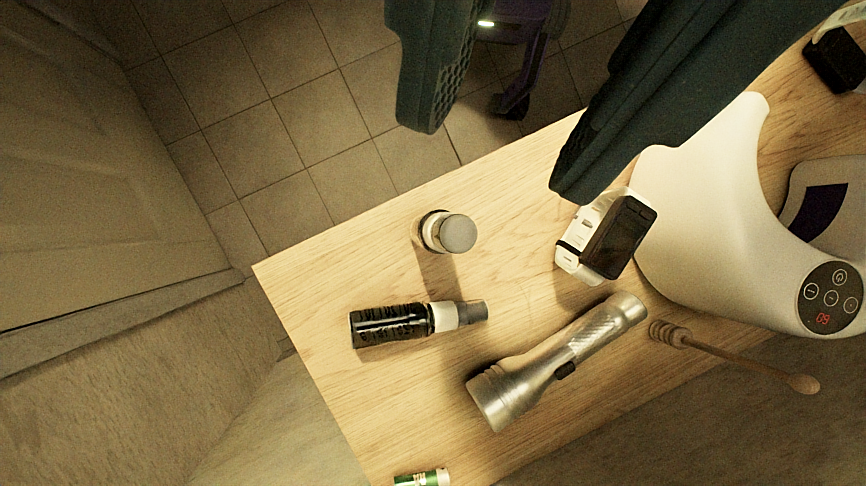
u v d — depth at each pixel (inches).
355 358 10.91
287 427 23.63
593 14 44.87
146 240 30.81
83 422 18.52
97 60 35.65
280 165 42.80
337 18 41.71
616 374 11.93
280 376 36.13
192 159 41.67
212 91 41.11
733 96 2.03
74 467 17.18
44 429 16.72
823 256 8.27
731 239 8.31
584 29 44.95
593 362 11.79
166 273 30.64
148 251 29.72
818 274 8.21
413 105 3.17
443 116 3.68
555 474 11.20
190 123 41.23
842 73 11.13
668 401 11.89
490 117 44.88
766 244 8.20
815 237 10.40
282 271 10.39
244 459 22.00
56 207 23.26
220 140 41.77
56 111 27.47
